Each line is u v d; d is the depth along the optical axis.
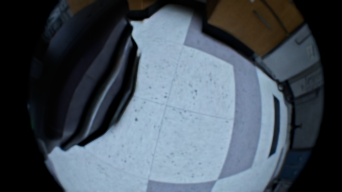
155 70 0.321
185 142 0.266
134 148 0.231
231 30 0.318
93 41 0.053
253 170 0.249
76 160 0.122
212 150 0.269
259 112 0.366
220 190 0.202
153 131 0.260
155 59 0.335
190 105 0.306
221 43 0.456
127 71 0.200
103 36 0.066
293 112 0.619
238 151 0.280
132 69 0.204
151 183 0.194
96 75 0.092
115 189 0.139
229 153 0.273
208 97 0.327
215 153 0.267
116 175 0.174
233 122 0.316
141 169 0.209
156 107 0.284
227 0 0.173
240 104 0.349
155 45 0.357
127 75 0.196
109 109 0.162
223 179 0.228
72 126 0.059
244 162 0.265
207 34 0.456
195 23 0.479
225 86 0.358
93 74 0.085
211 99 0.327
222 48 0.440
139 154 0.227
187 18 0.488
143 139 0.246
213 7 0.274
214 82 0.352
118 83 0.160
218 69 0.379
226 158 0.265
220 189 0.205
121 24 0.117
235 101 0.347
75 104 0.064
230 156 0.269
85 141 0.121
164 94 0.301
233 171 0.245
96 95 0.100
